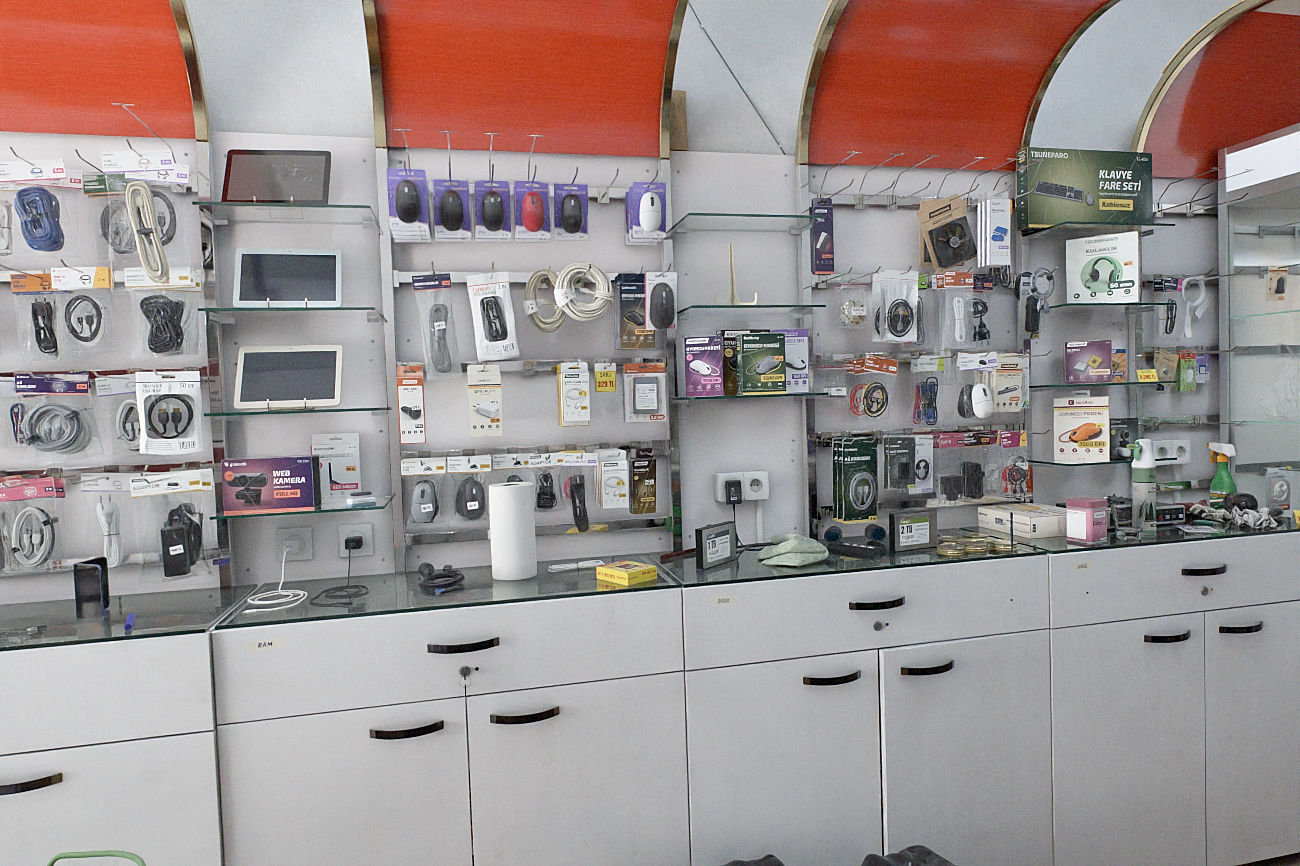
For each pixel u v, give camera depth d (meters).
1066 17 2.177
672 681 1.831
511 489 1.913
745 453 2.310
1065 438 2.459
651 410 2.119
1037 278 2.387
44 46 1.809
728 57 2.285
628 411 2.117
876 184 2.384
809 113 2.263
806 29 2.338
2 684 1.507
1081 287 2.447
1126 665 2.120
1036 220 2.407
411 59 1.983
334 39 2.037
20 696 1.515
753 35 2.300
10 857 1.518
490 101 2.073
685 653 1.833
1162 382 2.424
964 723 1.999
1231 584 2.195
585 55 2.060
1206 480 2.676
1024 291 2.378
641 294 2.099
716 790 1.860
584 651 1.781
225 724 1.616
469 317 2.116
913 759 1.961
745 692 1.870
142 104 1.898
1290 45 2.392
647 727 1.820
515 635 1.744
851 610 1.929
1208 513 2.406
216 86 1.976
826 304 2.357
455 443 2.117
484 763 1.736
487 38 1.984
